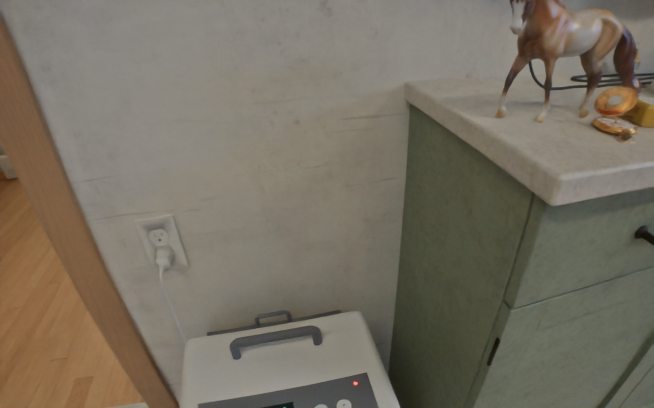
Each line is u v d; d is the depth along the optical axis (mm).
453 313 551
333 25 513
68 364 1132
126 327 687
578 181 295
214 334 654
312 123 583
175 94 511
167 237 619
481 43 574
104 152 526
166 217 601
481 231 446
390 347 930
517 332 432
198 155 567
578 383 607
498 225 408
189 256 656
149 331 727
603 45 364
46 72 450
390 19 525
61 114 482
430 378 676
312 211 667
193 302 712
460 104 463
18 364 1128
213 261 673
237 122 555
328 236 703
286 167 612
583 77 625
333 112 582
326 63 540
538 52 362
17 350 1177
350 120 595
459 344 541
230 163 586
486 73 603
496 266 422
